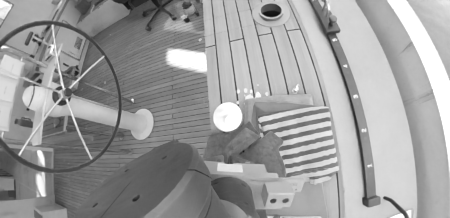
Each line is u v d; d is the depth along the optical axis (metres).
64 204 1.842
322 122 0.390
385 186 0.318
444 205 0.186
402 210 0.222
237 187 0.150
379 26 0.407
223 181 0.157
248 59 0.511
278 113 0.415
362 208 0.327
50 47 0.741
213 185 0.157
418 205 0.286
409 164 0.303
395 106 0.349
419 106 0.304
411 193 0.282
